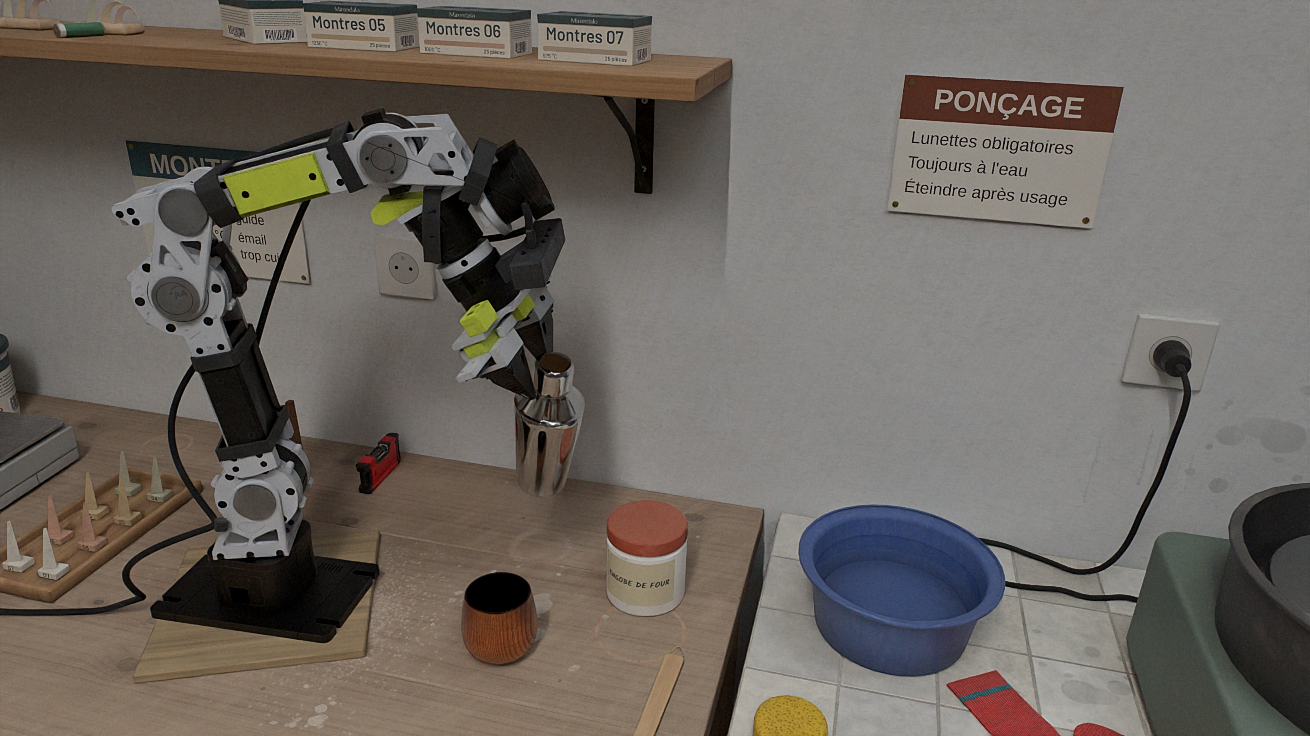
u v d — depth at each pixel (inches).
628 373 48.42
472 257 35.05
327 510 48.09
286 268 50.79
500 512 48.38
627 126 39.64
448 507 48.67
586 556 45.09
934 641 36.98
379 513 47.98
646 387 48.49
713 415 48.17
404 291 49.39
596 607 41.61
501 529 46.97
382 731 34.71
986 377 43.81
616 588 41.03
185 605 39.64
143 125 49.72
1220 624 32.02
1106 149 38.48
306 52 37.92
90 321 56.07
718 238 44.34
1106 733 35.43
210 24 46.44
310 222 49.55
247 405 35.85
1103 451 43.83
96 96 49.72
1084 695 37.47
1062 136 38.69
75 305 55.86
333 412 54.24
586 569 44.19
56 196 53.00
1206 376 41.32
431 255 34.72
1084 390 42.91
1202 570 35.57
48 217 53.73
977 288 42.27
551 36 37.35
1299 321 39.49
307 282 50.81
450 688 36.89
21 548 43.98
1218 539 37.54
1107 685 38.03
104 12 42.50
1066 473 44.71
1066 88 37.95
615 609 41.52
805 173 42.13
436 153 35.65
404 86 45.21
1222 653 31.29
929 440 45.77
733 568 44.55
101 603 40.90
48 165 52.28
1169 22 36.37
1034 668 38.83
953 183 40.49
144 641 38.78
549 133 44.35
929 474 46.49
